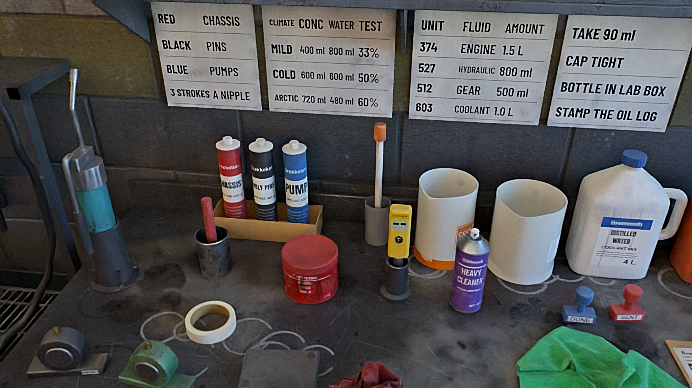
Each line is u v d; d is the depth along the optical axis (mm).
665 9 947
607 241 1250
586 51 1227
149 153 1516
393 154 1422
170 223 1495
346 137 1415
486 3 979
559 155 1365
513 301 1239
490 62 1267
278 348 1123
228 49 1332
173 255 1378
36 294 1395
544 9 971
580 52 1230
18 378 1060
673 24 1177
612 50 1219
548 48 1235
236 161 1354
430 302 1236
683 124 1287
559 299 1244
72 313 1207
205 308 1193
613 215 1216
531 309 1217
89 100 1459
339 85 1341
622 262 1273
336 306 1225
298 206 1386
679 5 941
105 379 1058
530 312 1209
